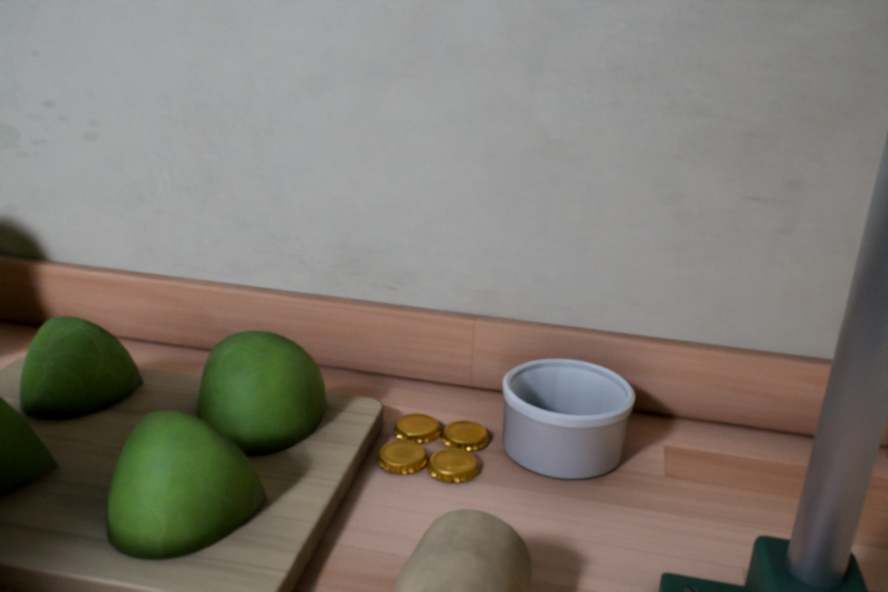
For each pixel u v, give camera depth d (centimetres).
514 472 53.7
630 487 52.8
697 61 54.6
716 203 57.5
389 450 54.3
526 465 53.9
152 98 64.0
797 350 59.9
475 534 38.1
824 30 52.4
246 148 63.7
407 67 58.9
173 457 41.7
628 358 61.1
